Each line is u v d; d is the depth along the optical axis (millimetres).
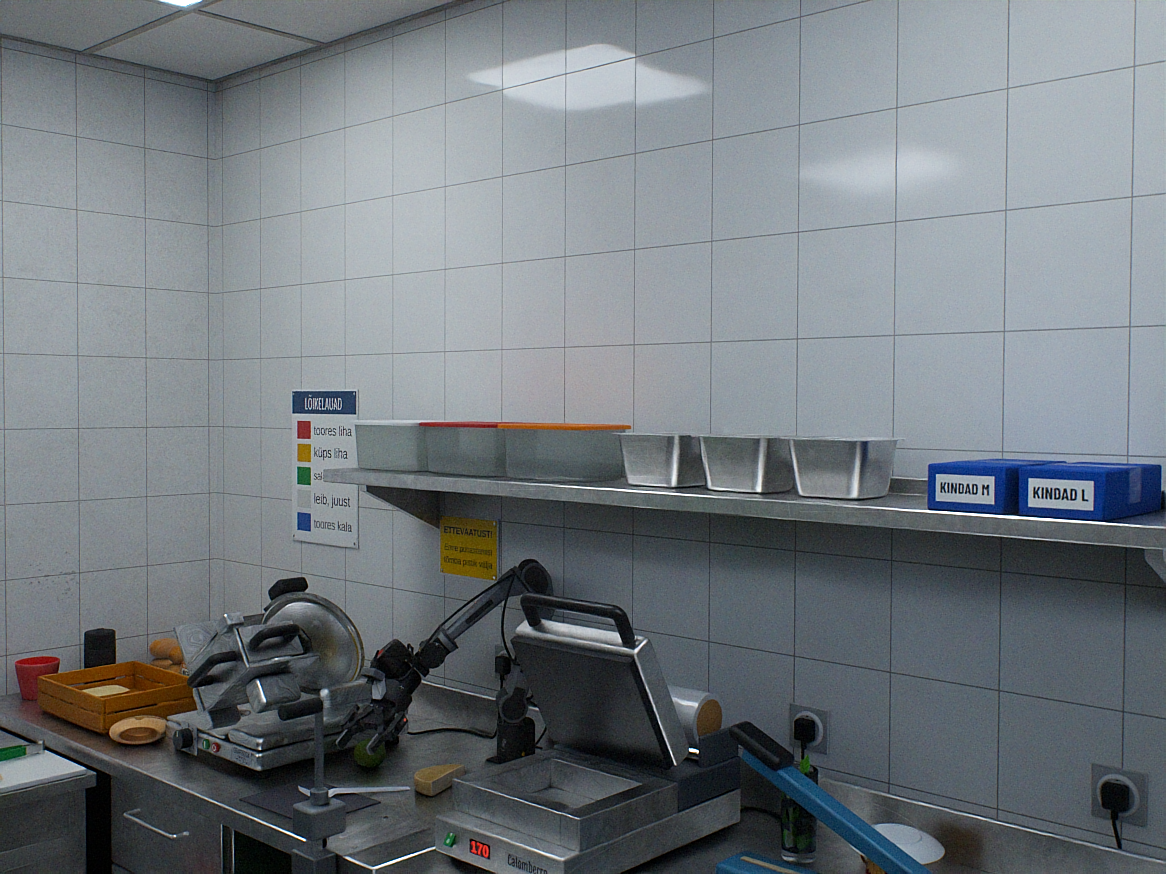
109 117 3407
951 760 2098
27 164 3243
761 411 2349
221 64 3451
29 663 3217
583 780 2175
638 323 2552
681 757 2102
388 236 3105
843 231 2221
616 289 2592
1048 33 1963
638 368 2555
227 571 3647
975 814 2046
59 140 3305
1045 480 1707
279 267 3435
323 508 3305
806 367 2279
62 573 3338
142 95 3478
